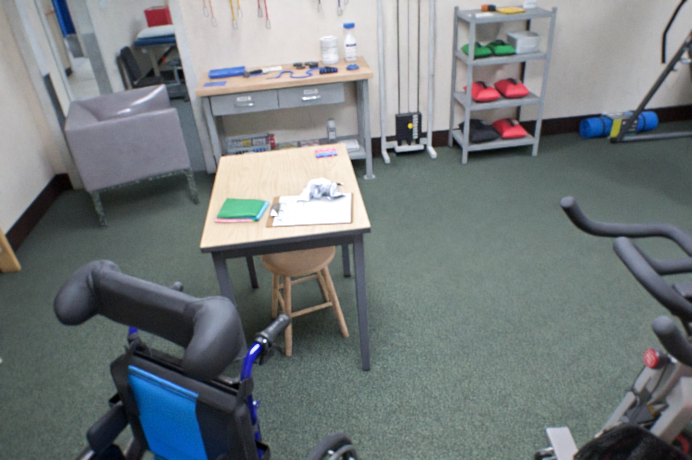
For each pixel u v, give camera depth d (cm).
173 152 332.8
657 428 130.7
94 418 206.1
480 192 344.9
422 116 399.3
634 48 388.1
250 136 378.7
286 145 381.6
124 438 196.9
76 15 487.7
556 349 220.0
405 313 247.3
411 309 249.4
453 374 212.8
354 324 243.3
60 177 391.3
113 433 118.4
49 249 322.8
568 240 289.3
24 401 216.1
